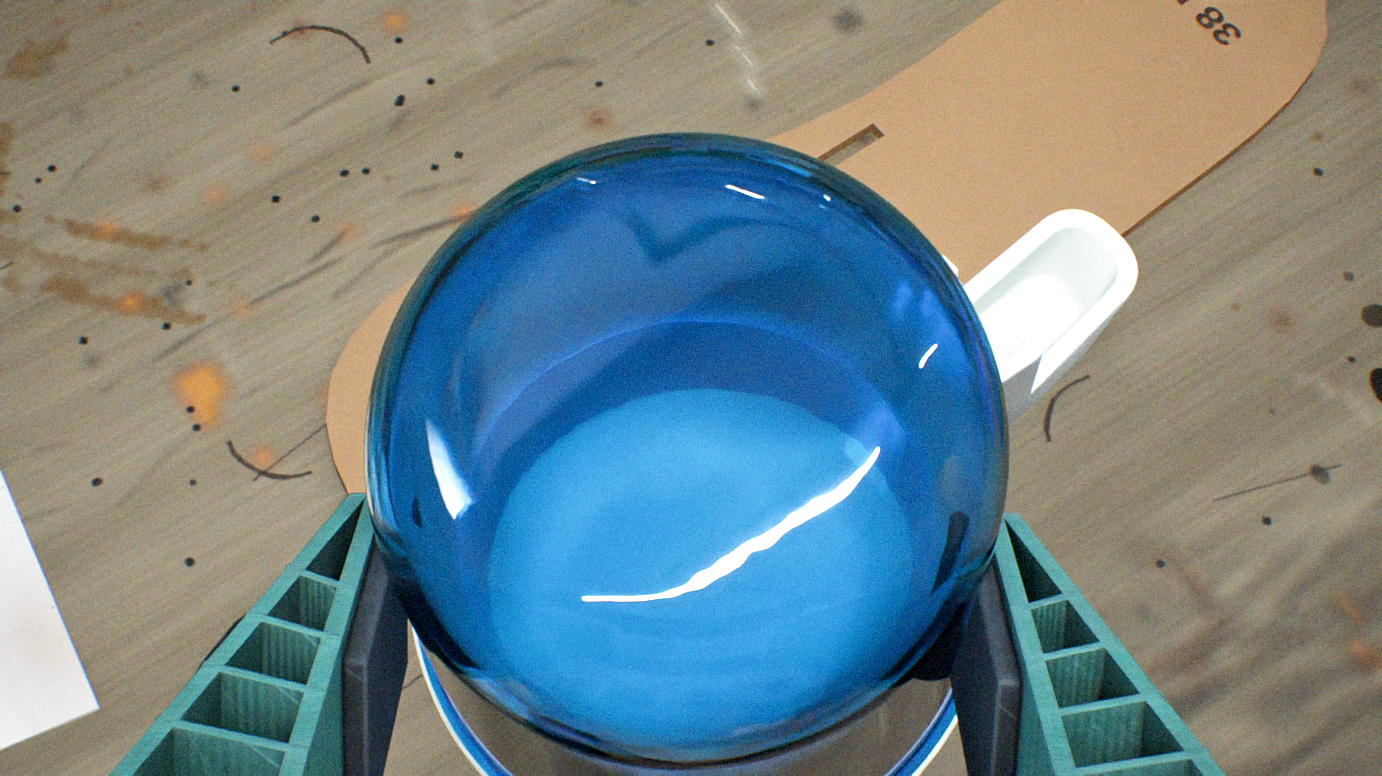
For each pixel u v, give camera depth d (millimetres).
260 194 582
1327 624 541
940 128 594
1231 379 568
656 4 612
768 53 606
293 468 549
